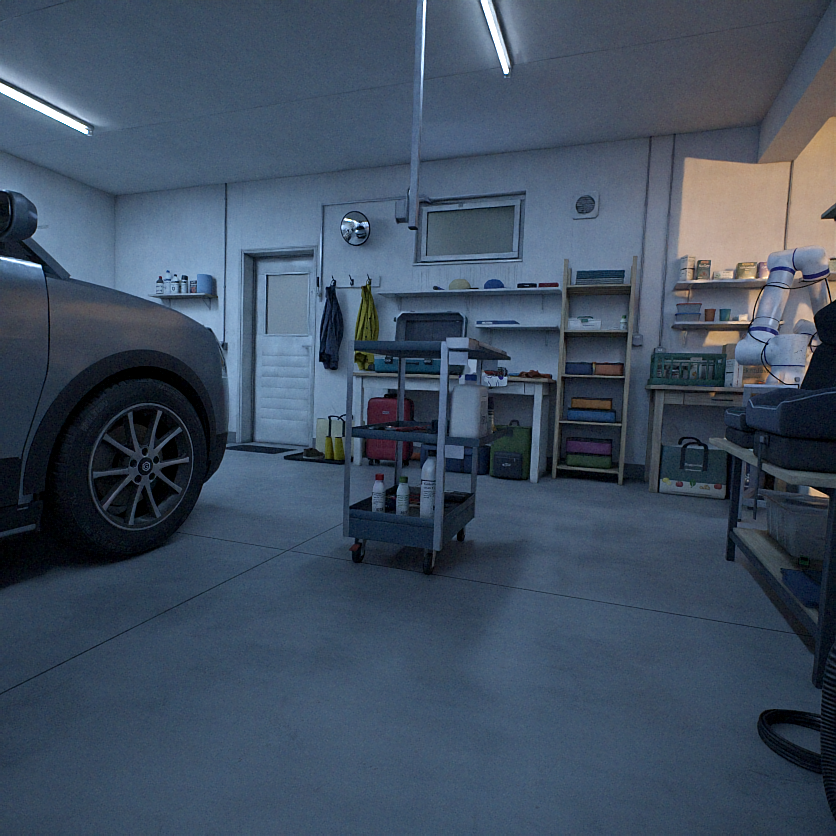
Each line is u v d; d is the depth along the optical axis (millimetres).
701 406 4144
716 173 4024
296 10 2882
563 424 4503
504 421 4672
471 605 1713
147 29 3089
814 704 1232
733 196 3995
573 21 2885
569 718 1145
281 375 5625
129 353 1937
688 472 3659
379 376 4346
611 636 1534
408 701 1184
